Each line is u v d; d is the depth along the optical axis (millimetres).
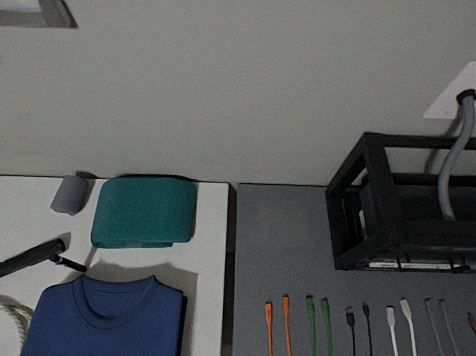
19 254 622
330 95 453
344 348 557
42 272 606
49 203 681
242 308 585
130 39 371
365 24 346
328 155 611
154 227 610
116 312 529
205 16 341
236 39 368
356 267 582
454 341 564
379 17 338
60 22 335
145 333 510
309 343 559
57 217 665
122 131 550
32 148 611
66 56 397
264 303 591
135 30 359
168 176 714
